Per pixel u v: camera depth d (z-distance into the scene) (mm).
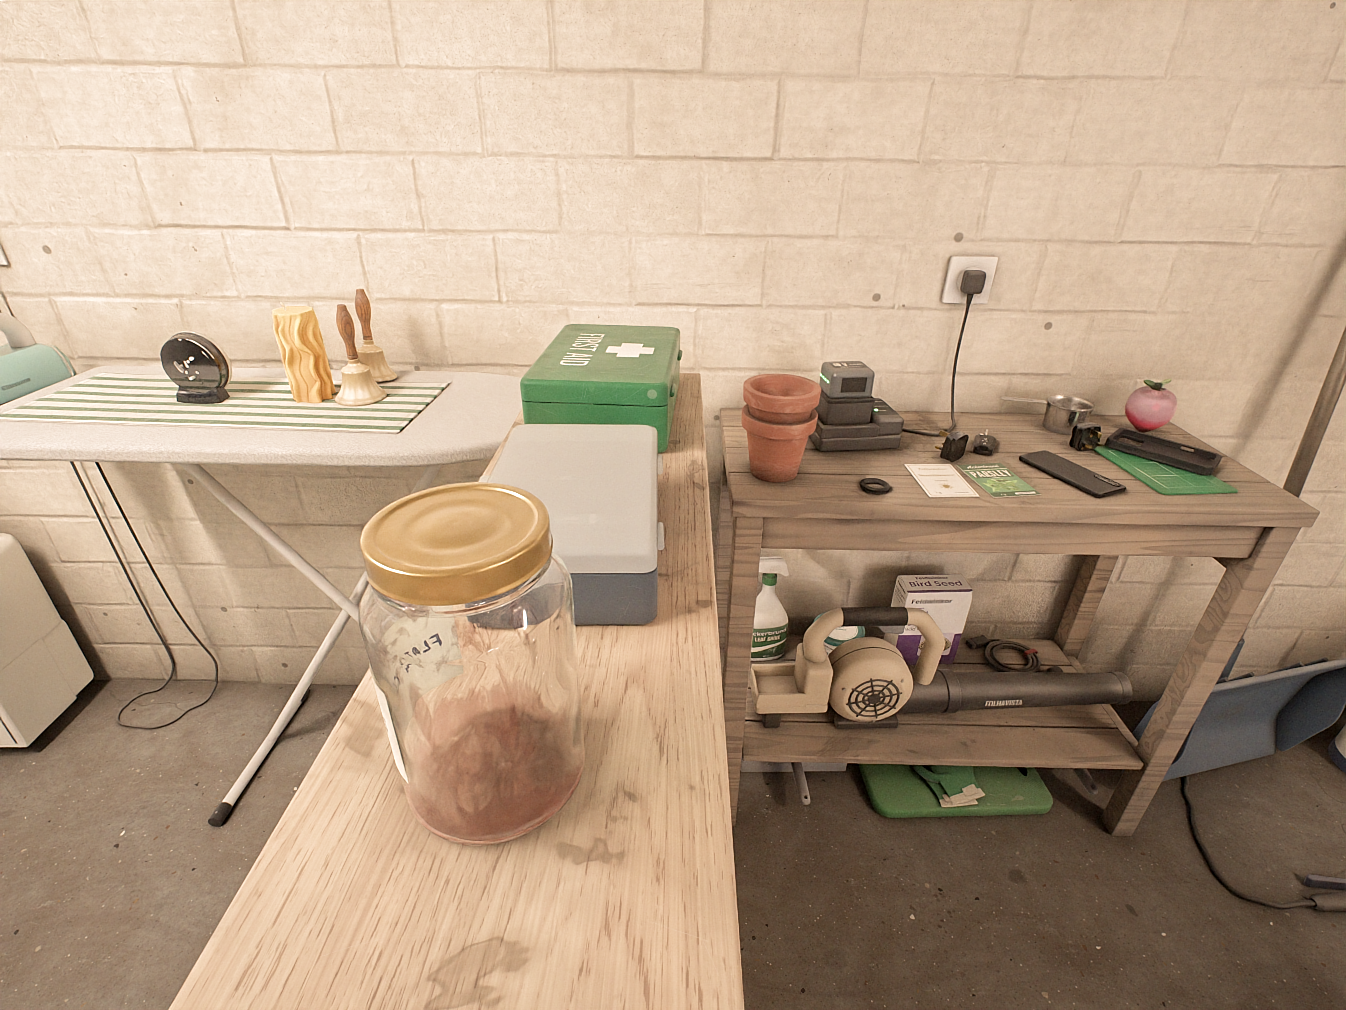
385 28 1067
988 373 1328
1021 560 1543
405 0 1049
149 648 1713
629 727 375
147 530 1538
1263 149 1132
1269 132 1120
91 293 1278
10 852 1347
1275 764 1580
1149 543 1071
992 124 1120
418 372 1288
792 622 1641
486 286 1261
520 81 1100
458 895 291
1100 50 1068
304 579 1599
